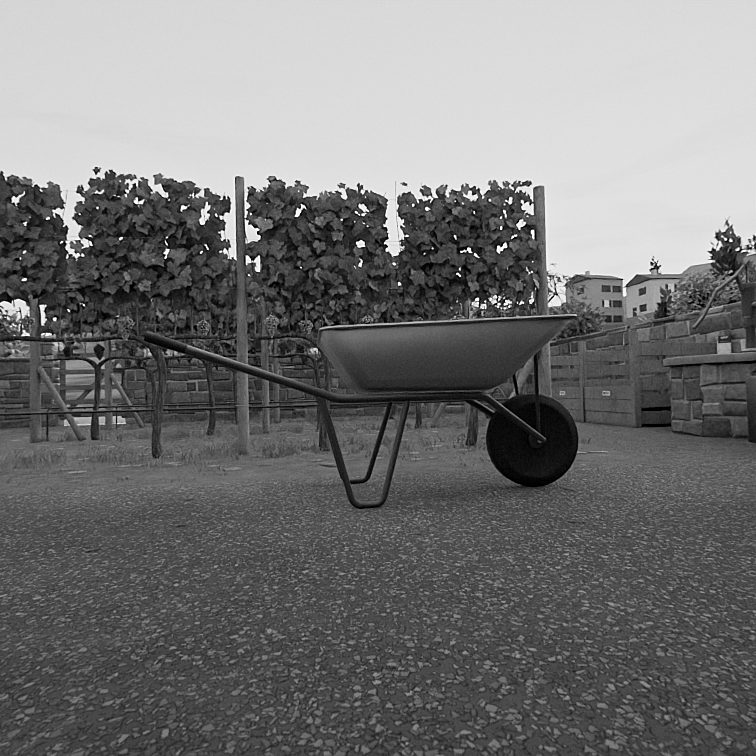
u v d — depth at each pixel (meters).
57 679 0.783
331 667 0.786
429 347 1.862
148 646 0.871
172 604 1.040
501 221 3.783
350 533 1.513
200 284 3.504
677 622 0.912
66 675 0.793
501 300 7.736
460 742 0.616
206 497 2.108
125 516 1.819
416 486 2.219
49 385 5.151
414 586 1.095
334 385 8.624
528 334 1.913
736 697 0.698
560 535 1.444
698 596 1.021
